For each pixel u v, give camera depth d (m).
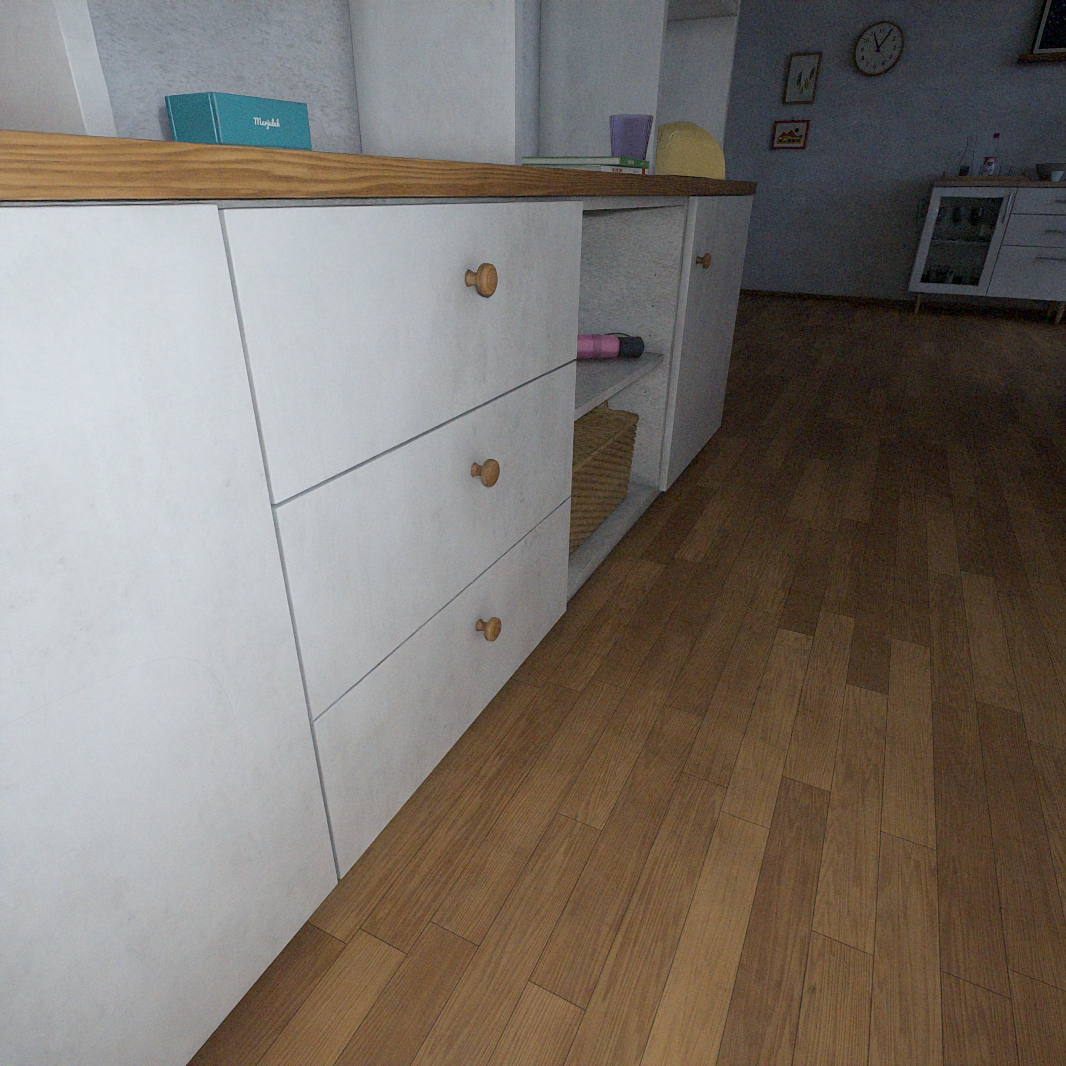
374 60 0.957
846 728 1.072
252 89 0.839
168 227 0.409
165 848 0.509
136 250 0.395
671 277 1.464
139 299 0.403
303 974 0.728
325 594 0.612
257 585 0.536
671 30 1.787
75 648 0.413
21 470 0.365
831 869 0.849
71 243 0.364
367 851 0.864
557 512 1.073
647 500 1.627
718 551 1.593
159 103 0.742
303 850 0.664
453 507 0.781
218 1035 0.675
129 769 0.466
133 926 0.498
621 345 1.457
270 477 0.525
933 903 0.810
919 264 4.575
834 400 2.758
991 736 1.060
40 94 0.453
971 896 0.818
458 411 0.747
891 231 4.941
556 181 0.828
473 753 1.015
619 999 0.710
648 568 1.517
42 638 0.394
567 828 0.898
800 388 2.919
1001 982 0.730
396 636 0.732
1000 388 2.960
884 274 5.066
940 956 0.754
